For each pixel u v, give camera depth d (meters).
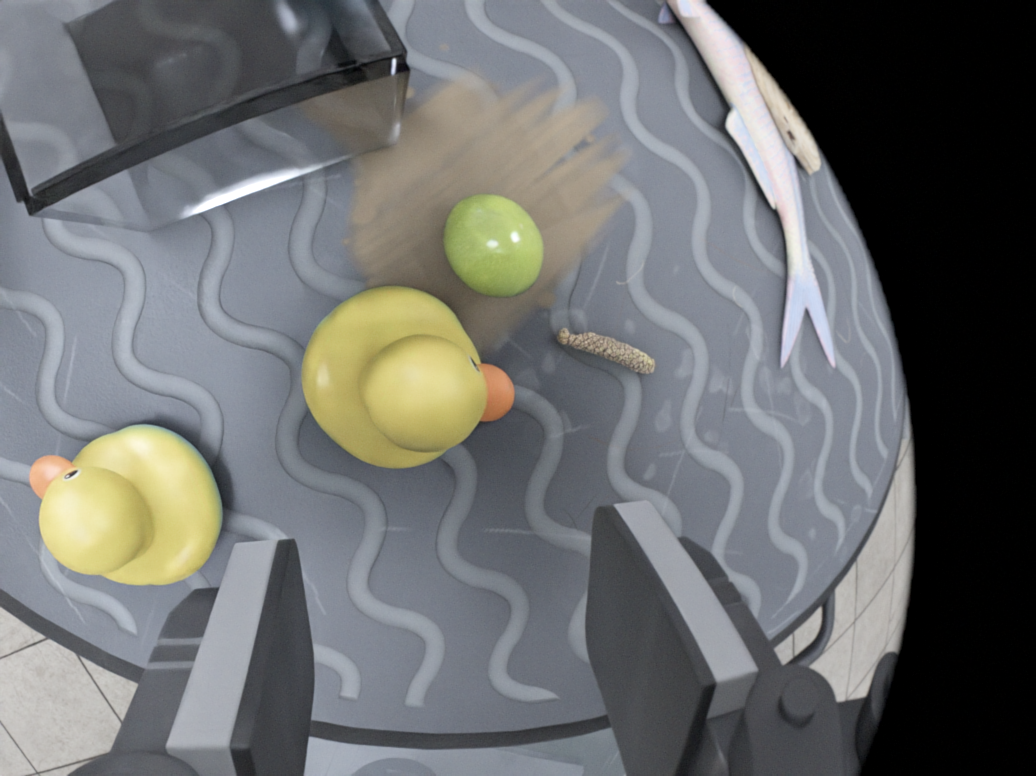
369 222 0.178
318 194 0.179
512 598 0.202
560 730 0.215
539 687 0.208
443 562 0.203
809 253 0.135
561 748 0.561
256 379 0.198
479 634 0.207
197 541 0.194
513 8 0.146
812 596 0.175
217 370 0.200
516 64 0.153
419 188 0.173
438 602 0.207
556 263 0.170
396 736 0.227
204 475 0.193
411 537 0.203
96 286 0.199
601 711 0.206
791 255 0.139
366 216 0.178
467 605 0.205
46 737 1.052
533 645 0.205
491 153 0.164
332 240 0.182
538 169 0.163
